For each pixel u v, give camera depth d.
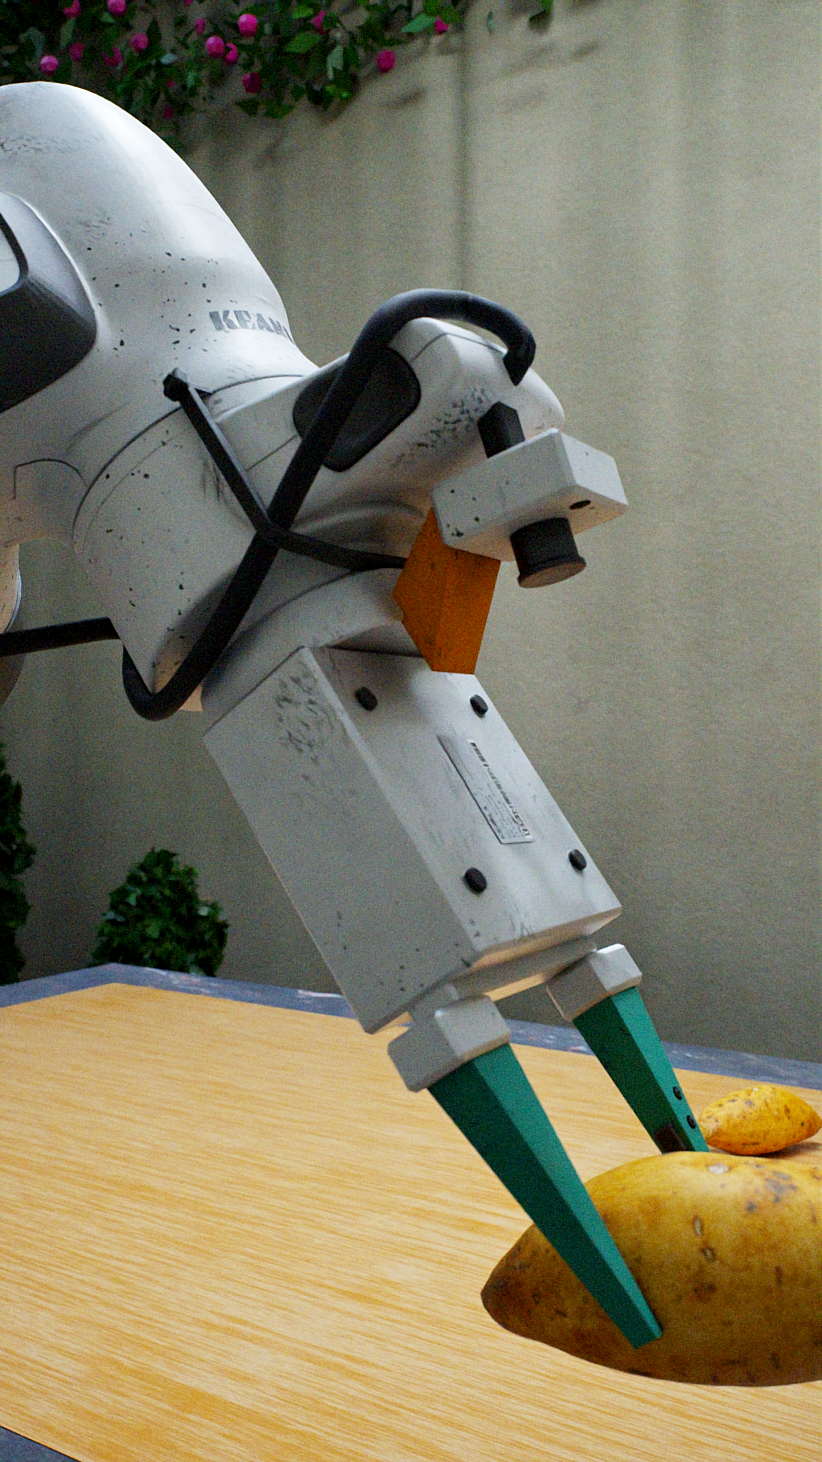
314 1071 1.310
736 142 1.942
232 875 2.488
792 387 1.900
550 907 0.321
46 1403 0.672
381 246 2.289
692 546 1.985
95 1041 1.435
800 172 1.891
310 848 0.306
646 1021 0.354
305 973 2.395
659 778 2.017
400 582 0.329
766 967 1.928
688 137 1.982
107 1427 0.649
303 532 0.320
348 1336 0.745
